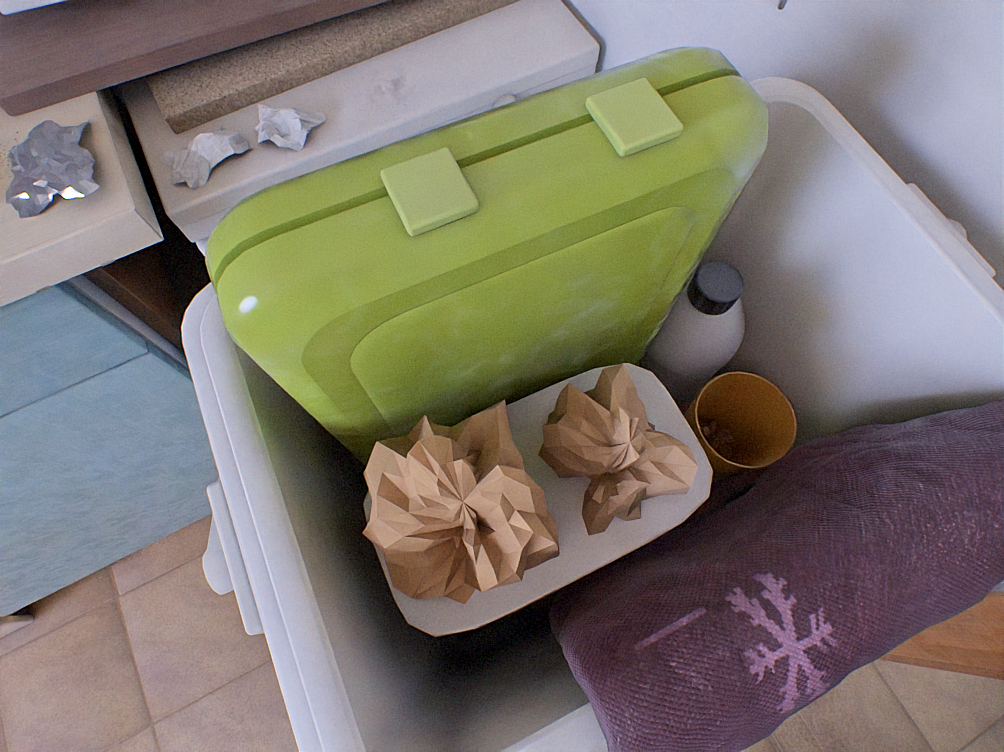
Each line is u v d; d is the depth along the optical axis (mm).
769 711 208
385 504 218
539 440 308
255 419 247
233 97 491
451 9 531
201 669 1067
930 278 292
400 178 171
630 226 208
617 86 191
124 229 428
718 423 469
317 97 510
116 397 628
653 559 290
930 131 313
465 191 169
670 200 206
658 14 465
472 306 205
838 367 376
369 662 249
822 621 204
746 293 434
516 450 230
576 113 187
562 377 334
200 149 464
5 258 402
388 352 207
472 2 536
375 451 235
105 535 918
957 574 216
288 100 509
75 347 533
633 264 236
